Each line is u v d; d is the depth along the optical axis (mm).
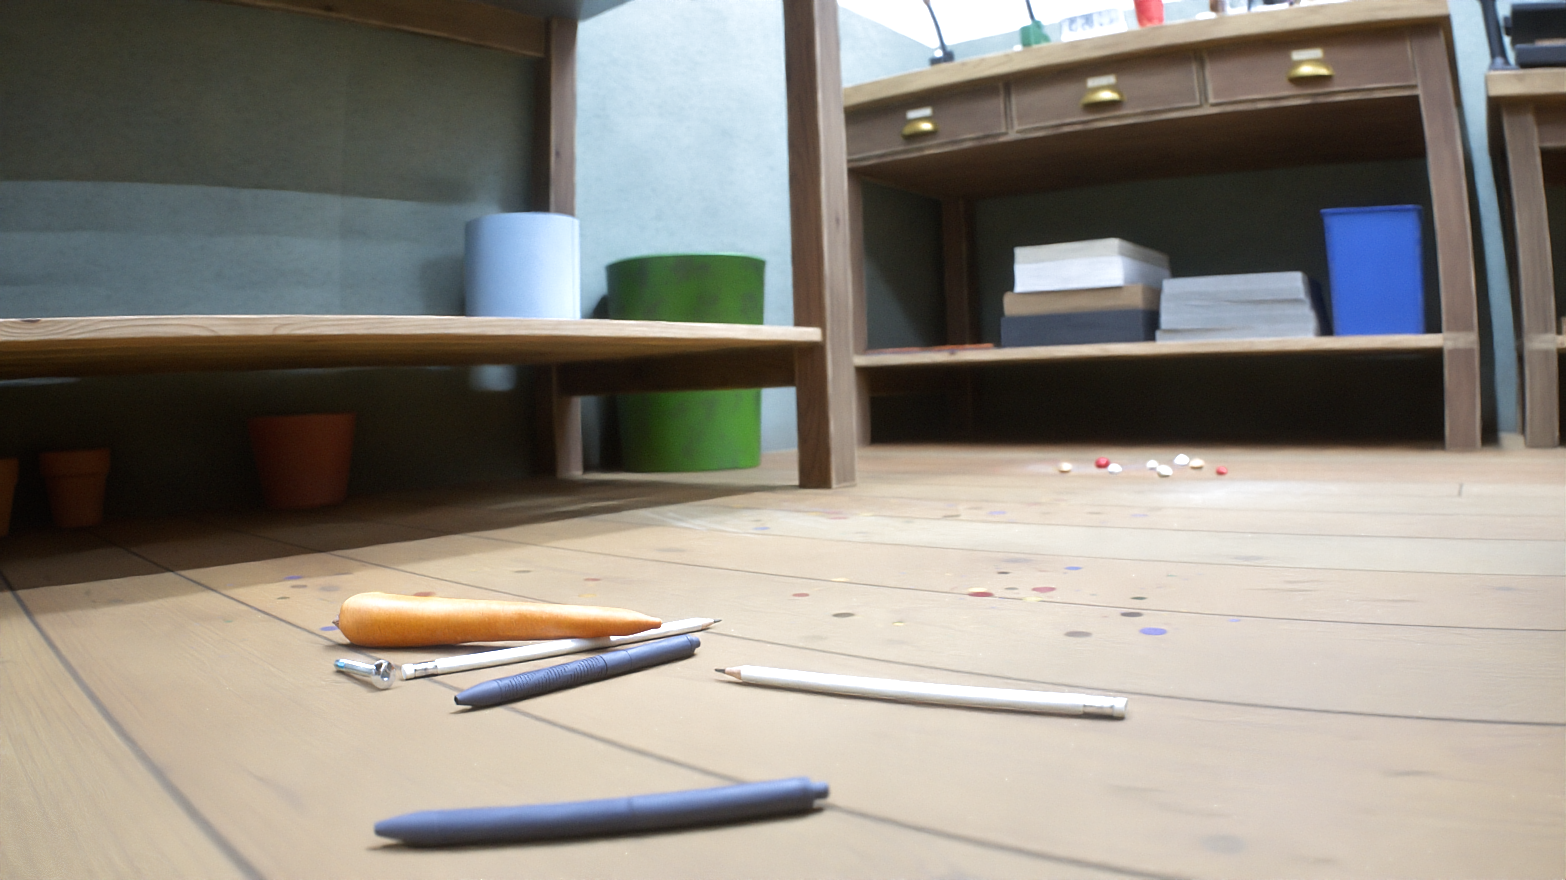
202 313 1312
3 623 524
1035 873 255
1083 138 2067
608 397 1960
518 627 516
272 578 741
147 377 1243
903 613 598
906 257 2789
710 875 264
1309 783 290
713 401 1772
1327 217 1690
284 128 1401
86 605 602
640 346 1325
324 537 993
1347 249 1671
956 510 1095
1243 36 1705
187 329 718
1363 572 615
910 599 637
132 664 457
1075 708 385
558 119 1742
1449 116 1494
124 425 1214
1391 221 1612
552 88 1728
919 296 2841
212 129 1301
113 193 1180
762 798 301
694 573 759
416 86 1592
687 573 760
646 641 546
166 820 270
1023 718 390
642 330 1126
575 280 1595
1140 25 1868
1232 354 2034
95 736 339
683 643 504
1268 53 1709
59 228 1116
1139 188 2563
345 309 1511
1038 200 2755
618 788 330
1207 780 306
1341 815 261
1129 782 313
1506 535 695
